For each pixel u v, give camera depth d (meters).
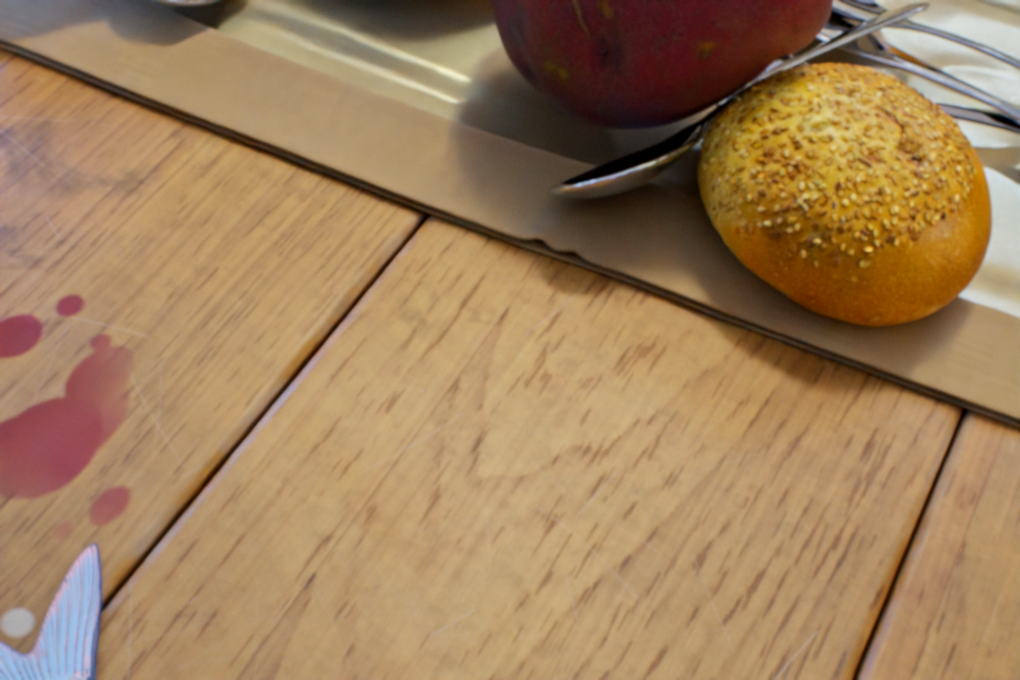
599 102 0.406
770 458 0.381
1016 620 0.363
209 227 0.397
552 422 0.376
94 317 0.373
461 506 0.357
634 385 0.388
